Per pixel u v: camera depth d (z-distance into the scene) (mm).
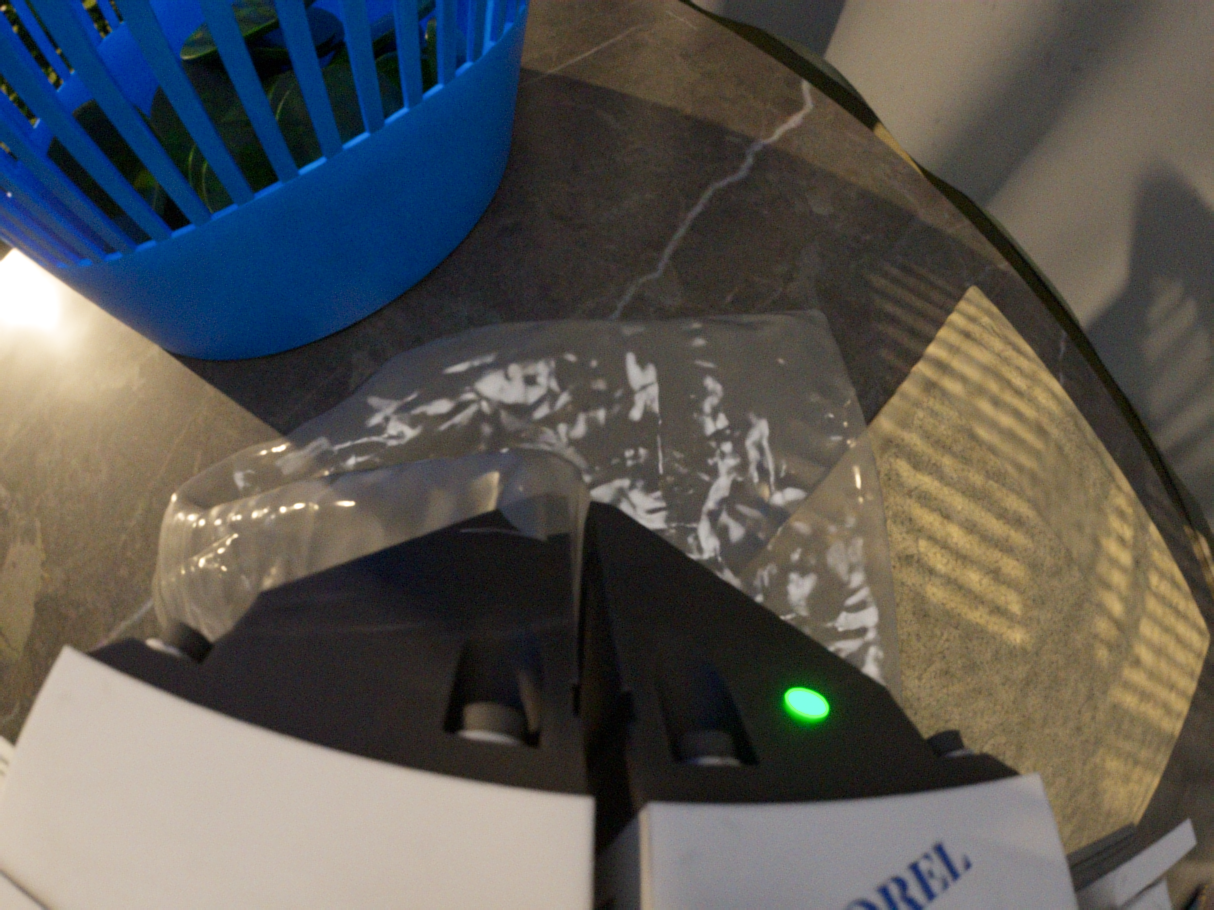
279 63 179
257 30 153
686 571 78
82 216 88
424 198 167
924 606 192
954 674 186
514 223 224
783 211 239
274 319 172
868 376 220
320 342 202
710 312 220
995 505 206
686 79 261
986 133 218
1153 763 178
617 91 252
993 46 174
